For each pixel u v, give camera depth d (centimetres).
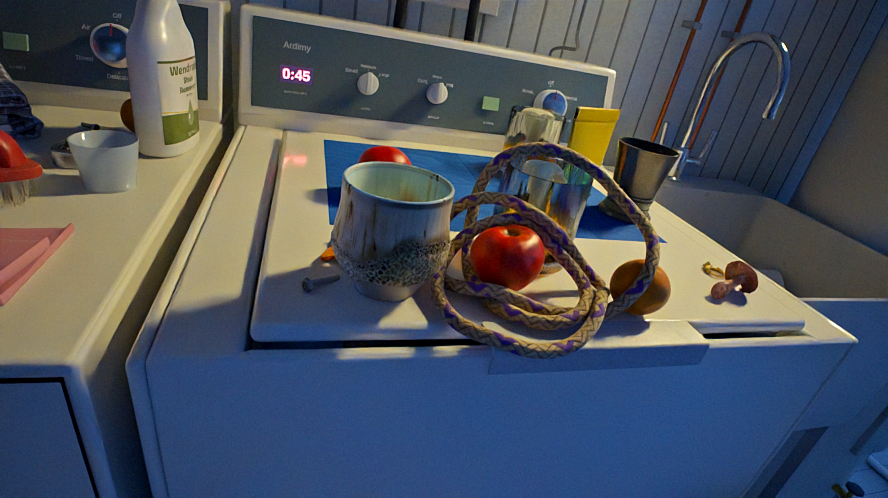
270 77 75.0
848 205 108.6
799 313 52.4
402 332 35.4
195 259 40.3
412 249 33.5
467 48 82.8
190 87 59.2
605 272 49.3
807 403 53.4
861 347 81.6
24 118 56.3
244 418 33.8
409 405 37.2
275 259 40.0
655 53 109.9
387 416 37.2
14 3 63.4
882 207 102.6
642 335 39.2
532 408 41.2
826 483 129.4
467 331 34.5
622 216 63.8
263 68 74.4
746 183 137.1
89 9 66.1
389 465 40.4
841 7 115.6
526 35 100.8
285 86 76.0
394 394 36.2
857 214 106.9
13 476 31.4
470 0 91.6
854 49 122.9
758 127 128.1
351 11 90.4
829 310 72.3
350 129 80.9
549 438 44.1
